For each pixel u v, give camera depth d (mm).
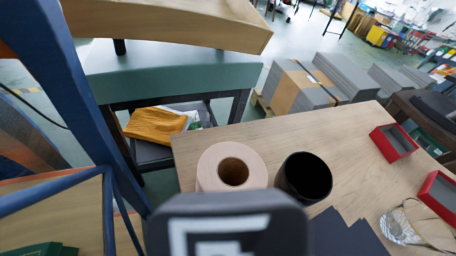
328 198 353
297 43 2731
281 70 1111
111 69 393
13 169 570
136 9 309
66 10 257
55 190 143
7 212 96
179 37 396
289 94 1077
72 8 259
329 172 291
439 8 5336
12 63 1325
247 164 266
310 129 489
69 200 311
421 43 6129
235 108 675
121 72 398
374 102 688
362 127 546
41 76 169
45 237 259
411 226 247
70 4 253
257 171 260
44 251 192
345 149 461
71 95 204
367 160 447
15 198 102
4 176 553
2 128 267
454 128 578
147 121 921
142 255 413
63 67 174
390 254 279
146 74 428
